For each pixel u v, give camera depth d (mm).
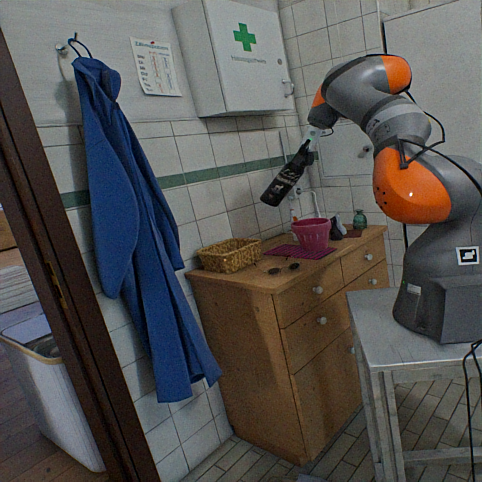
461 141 1498
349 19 1591
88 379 1172
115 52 1185
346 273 1487
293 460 1408
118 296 1207
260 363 1329
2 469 1565
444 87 1470
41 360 1372
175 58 1348
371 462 1385
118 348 1212
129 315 1237
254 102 1417
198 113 1412
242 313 1296
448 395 1675
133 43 1227
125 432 1226
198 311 1442
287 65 1813
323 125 1401
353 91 945
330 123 1401
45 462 1574
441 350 778
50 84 1050
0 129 953
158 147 1300
